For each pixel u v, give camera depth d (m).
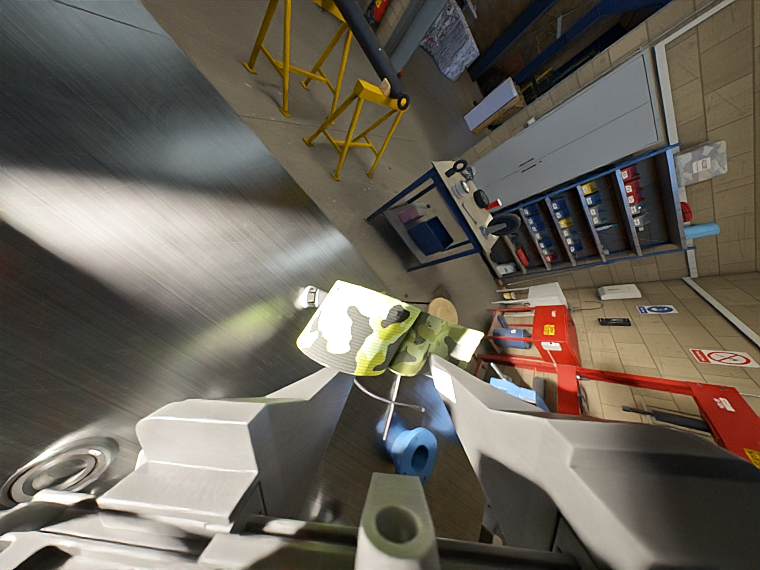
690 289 2.252
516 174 2.281
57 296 0.180
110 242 0.208
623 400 1.616
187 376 0.220
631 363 1.837
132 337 0.202
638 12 8.079
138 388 0.196
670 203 1.952
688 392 1.309
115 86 0.240
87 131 0.216
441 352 0.120
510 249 3.005
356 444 0.324
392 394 0.396
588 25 7.575
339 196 1.614
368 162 1.983
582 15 7.453
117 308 0.200
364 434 0.337
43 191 0.188
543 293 2.706
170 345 0.217
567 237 2.570
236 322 0.260
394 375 0.412
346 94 2.025
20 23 0.205
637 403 1.559
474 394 0.063
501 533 0.762
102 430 0.178
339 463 0.300
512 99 4.512
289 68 1.322
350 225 1.614
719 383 1.453
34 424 0.159
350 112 1.994
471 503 0.468
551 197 2.551
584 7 7.074
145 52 0.269
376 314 0.082
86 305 0.188
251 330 0.269
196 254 0.251
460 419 0.072
